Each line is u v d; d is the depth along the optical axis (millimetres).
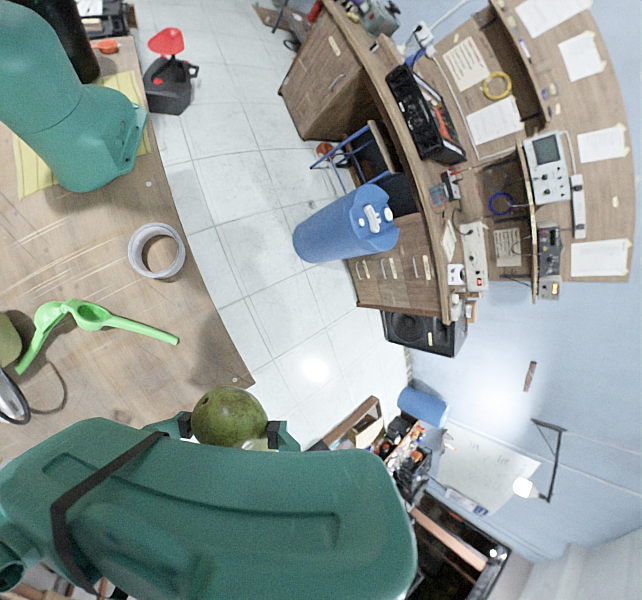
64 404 185
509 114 561
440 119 737
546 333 848
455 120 825
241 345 1181
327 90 846
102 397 227
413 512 3950
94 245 219
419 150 703
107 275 236
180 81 695
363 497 51
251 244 1182
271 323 1280
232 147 1051
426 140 655
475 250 955
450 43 529
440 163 889
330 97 864
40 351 168
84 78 132
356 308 1676
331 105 921
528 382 1012
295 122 1197
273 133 1186
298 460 76
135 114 209
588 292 557
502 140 674
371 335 1807
